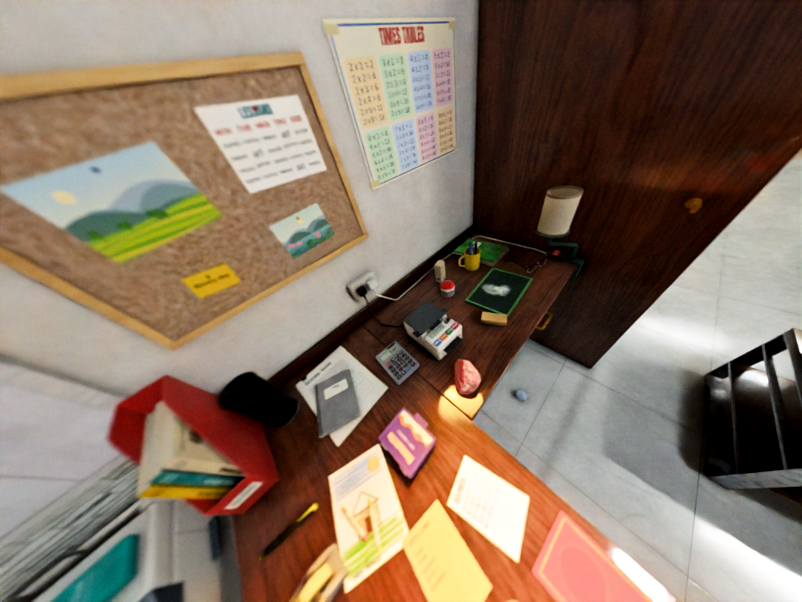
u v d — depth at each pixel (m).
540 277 0.902
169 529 0.491
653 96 0.572
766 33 0.436
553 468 0.994
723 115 0.520
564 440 1.061
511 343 0.703
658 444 0.984
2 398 0.363
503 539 0.404
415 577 0.392
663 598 0.331
